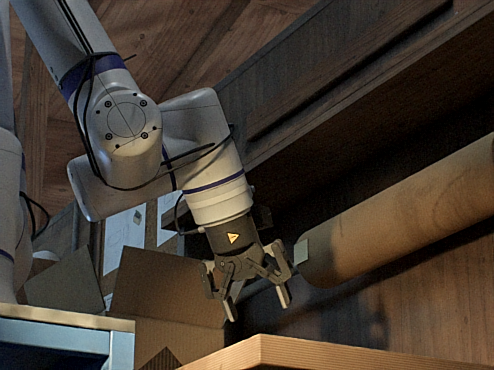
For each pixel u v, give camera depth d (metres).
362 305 2.472
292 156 2.519
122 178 1.731
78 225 3.982
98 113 1.666
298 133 2.435
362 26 2.662
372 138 2.429
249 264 1.884
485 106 2.230
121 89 1.689
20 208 1.673
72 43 1.708
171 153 1.818
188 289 2.281
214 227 1.865
